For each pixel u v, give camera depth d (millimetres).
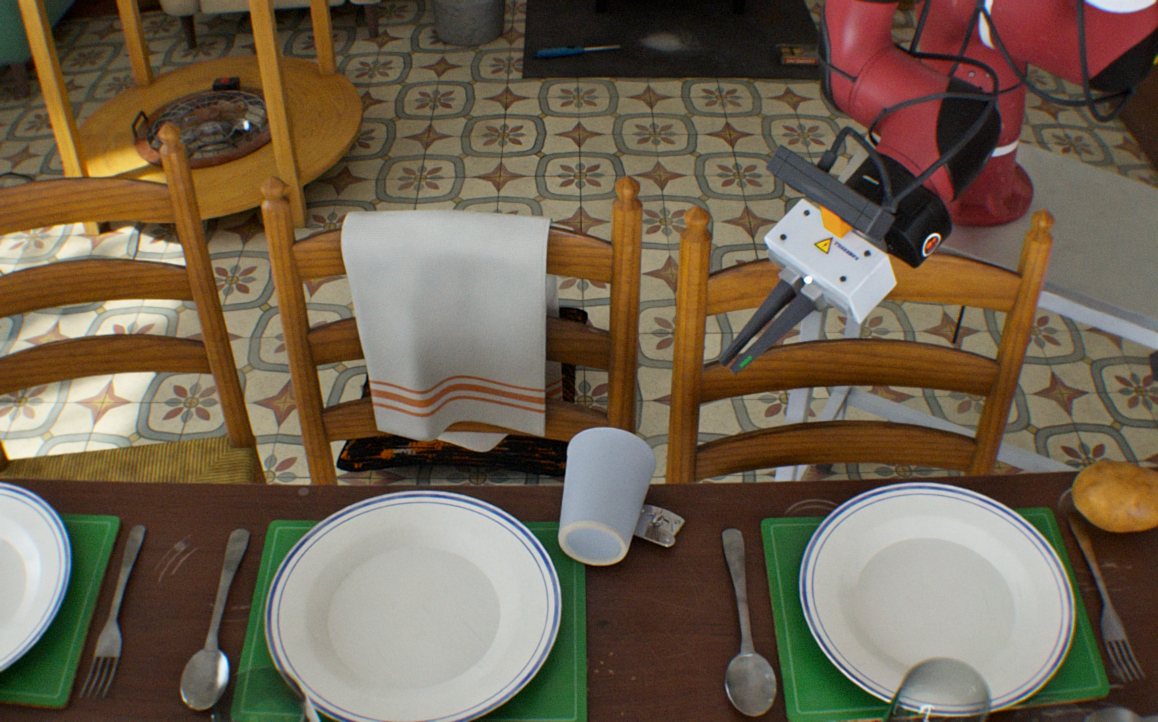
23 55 3121
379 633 927
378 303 1252
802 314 1008
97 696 884
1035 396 2217
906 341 1231
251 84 2977
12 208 1299
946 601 936
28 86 3251
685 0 3594
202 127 2925
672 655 920
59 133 2487
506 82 3194
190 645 927
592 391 2254
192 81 3009
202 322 1420
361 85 3205
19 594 948
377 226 1203
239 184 2608
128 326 2426
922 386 1262
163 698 886
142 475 1505
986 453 1294
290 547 1001
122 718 870
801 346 1228
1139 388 2227
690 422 1261
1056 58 1095
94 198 1311
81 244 2664
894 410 1911
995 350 2324
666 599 963
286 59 3080
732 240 2618
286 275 1229
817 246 1003
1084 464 2073
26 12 2271
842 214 931
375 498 1015
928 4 1049
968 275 1165
